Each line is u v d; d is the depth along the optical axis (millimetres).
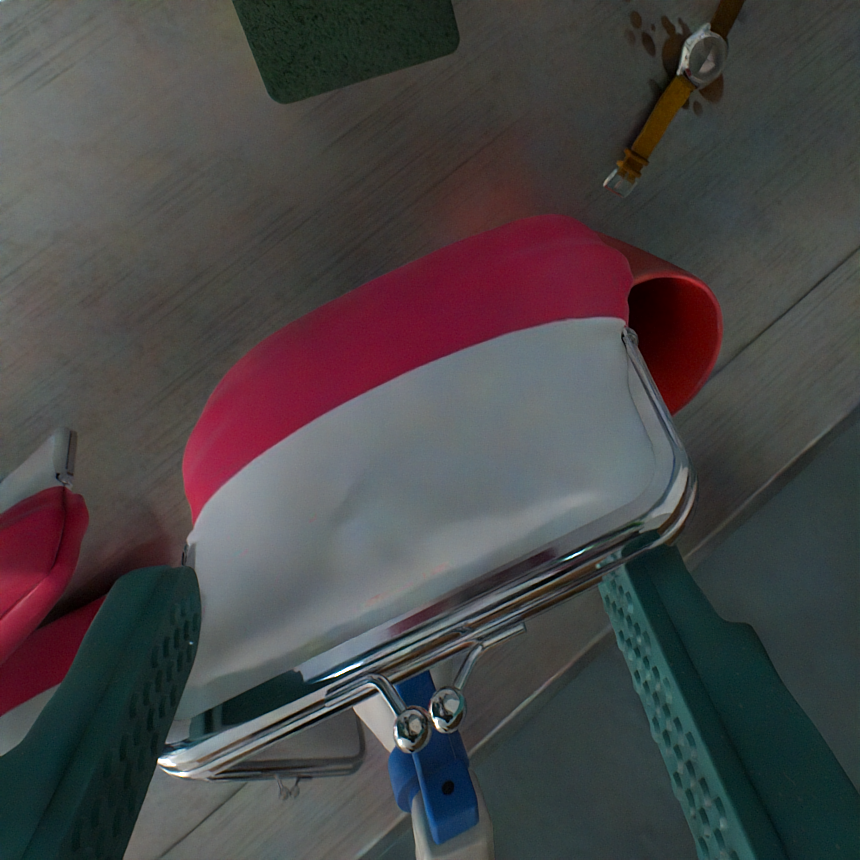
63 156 328
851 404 509
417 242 422
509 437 135
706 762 84
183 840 520
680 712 92
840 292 580
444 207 421
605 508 118
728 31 455
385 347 159
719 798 80
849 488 489
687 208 503
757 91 491
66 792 80
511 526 120
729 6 450
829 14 493
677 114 469
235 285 385
